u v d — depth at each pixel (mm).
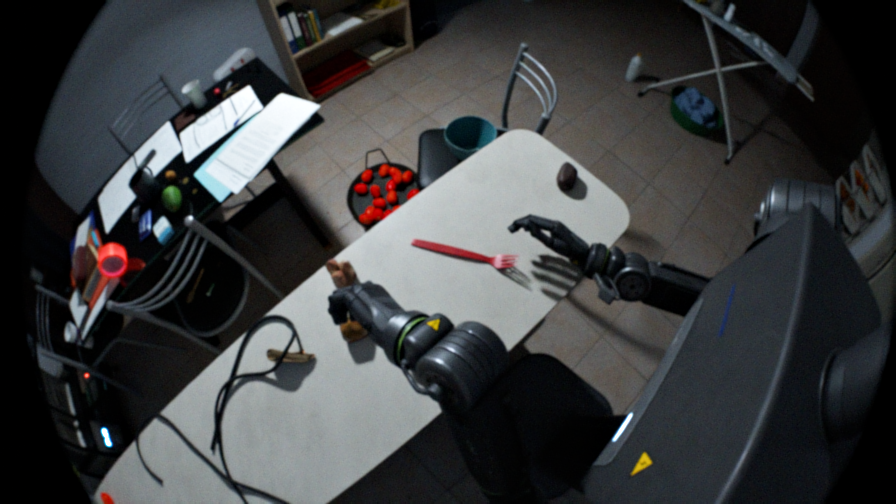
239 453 484
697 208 1742
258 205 1391
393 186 1737
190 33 1314
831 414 99
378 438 509
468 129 1260
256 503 447
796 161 1990
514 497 365
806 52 1937
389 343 341
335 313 413
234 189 891
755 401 130
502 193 700
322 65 2141
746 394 142
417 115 2015
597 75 2227
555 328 1474
